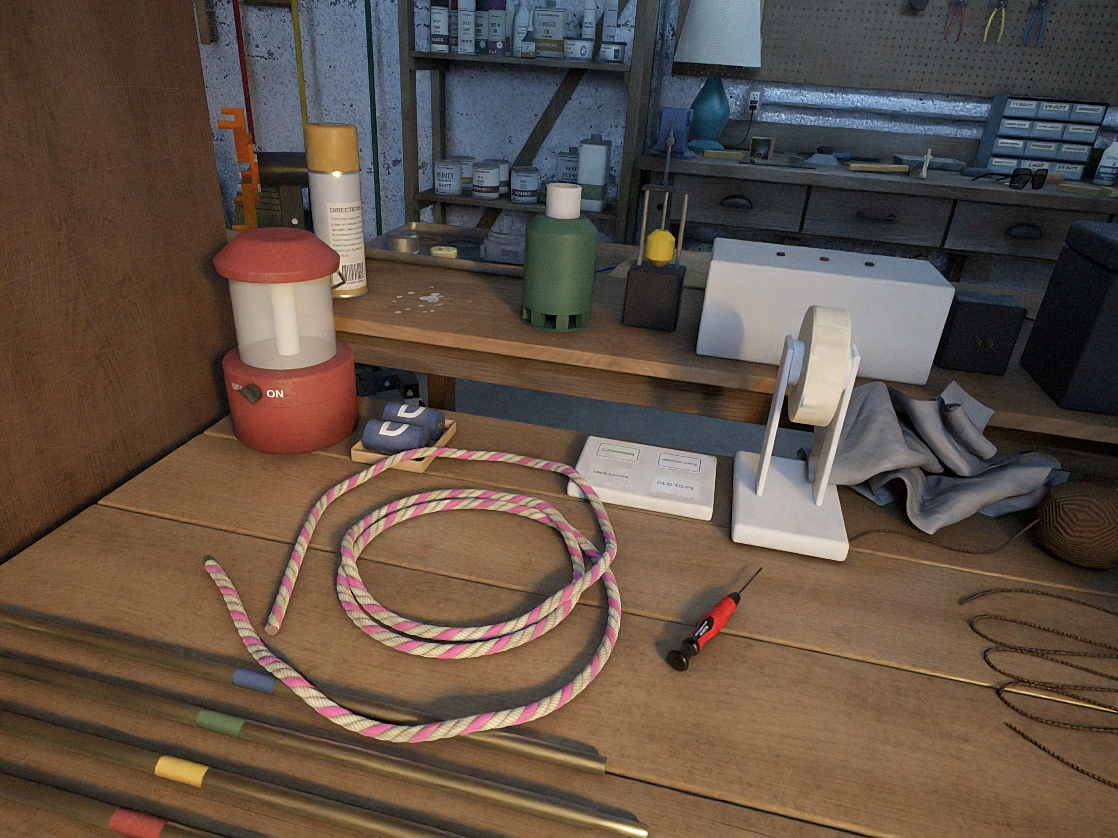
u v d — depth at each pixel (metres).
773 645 0.544
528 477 0.739
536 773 0.434
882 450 0.692
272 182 2.188
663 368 0.832
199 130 0.766
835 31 2.593
